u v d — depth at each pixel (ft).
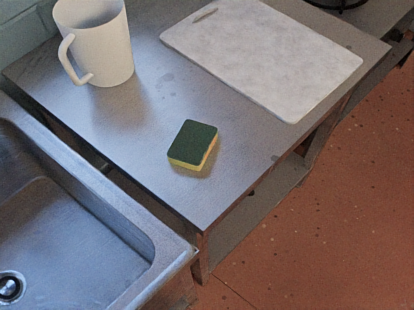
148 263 3.156
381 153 5.954
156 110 2.749
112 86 2.850
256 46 2.994
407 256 5.194
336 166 5.844
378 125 6.197
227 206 2.413
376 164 5.863
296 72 2.873
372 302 4.910
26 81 2.877
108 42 2.435
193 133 2.538
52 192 3.448
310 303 4.911
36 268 3.126
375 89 6.544
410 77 6.682
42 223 3.311
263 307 4.890
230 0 3.248
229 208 2.448
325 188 5.674
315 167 5.835
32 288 3.049
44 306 2.984
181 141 2.509
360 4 3.892
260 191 4.940
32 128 2.680
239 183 2.486
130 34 3.103
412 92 6.524
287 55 2.952
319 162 5.875
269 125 2.693
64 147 2.602
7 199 3.406
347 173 5.789
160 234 2.328
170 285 2.328
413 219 5.446
